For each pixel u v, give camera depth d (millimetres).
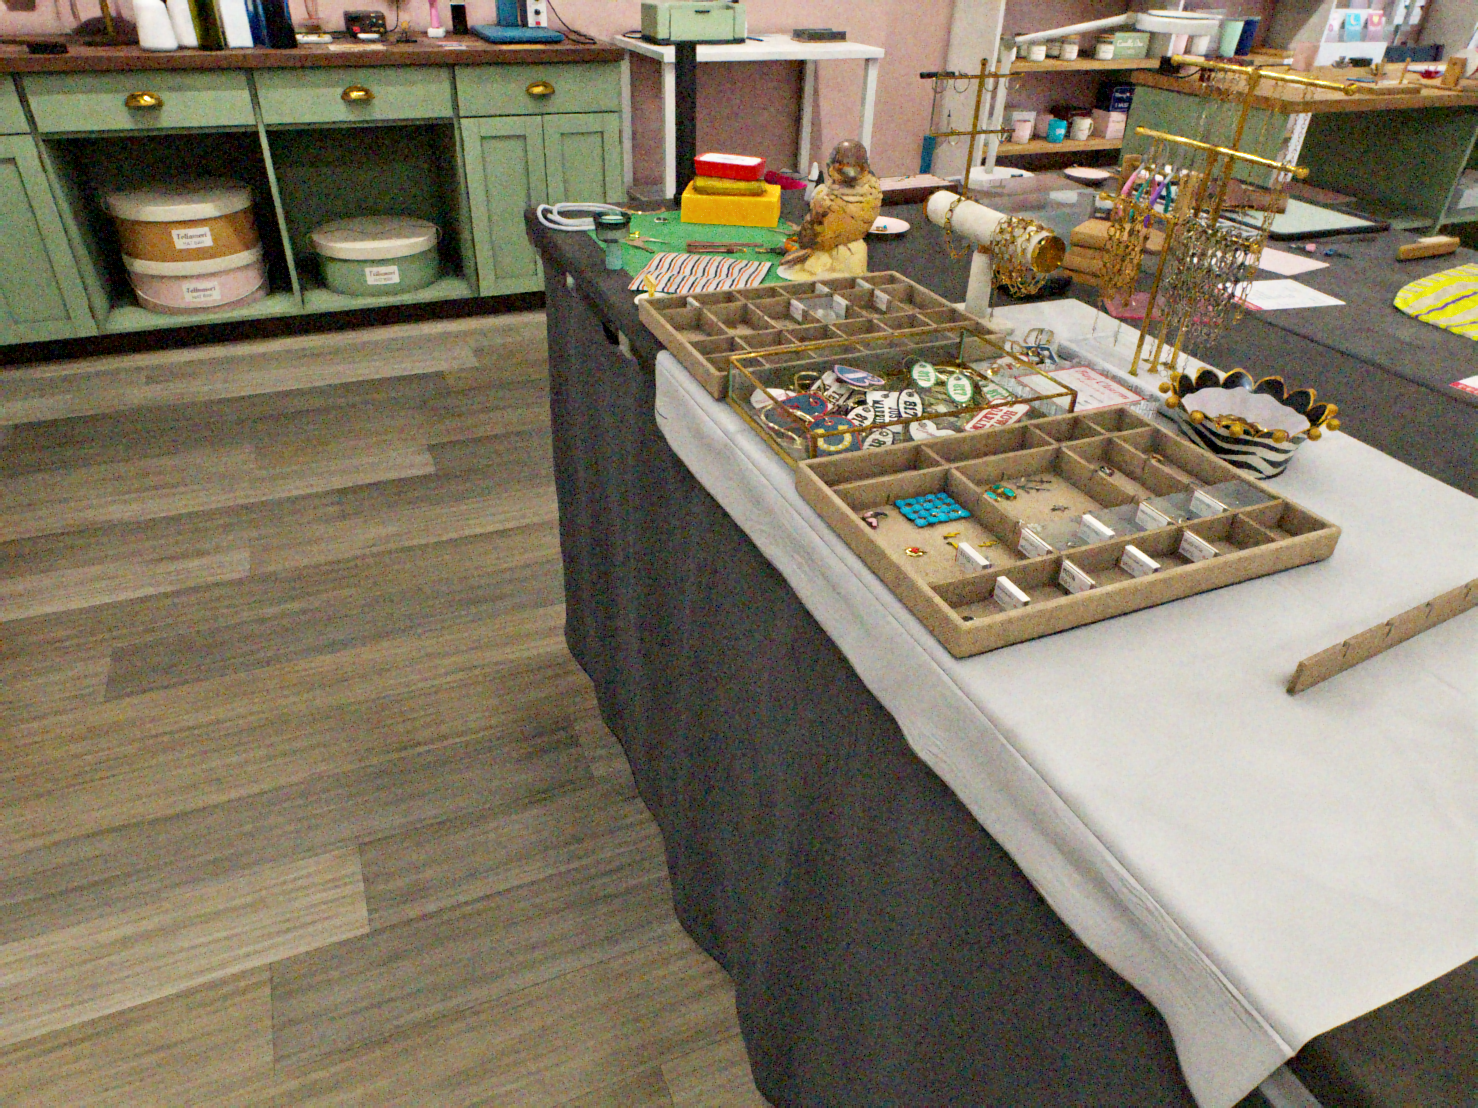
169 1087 1282
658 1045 1349
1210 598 719
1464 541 798
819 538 794
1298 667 619
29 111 2864
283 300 3508
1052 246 1042
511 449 2826
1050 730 596
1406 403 1035
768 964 1127
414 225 3719
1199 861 515
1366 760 582
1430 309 1267
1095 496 825
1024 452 848
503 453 2804
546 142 3459
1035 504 819
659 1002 1403
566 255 1402
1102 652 662
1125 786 559
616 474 1450
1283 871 511
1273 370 1102
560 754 1810
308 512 2501
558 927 1501
